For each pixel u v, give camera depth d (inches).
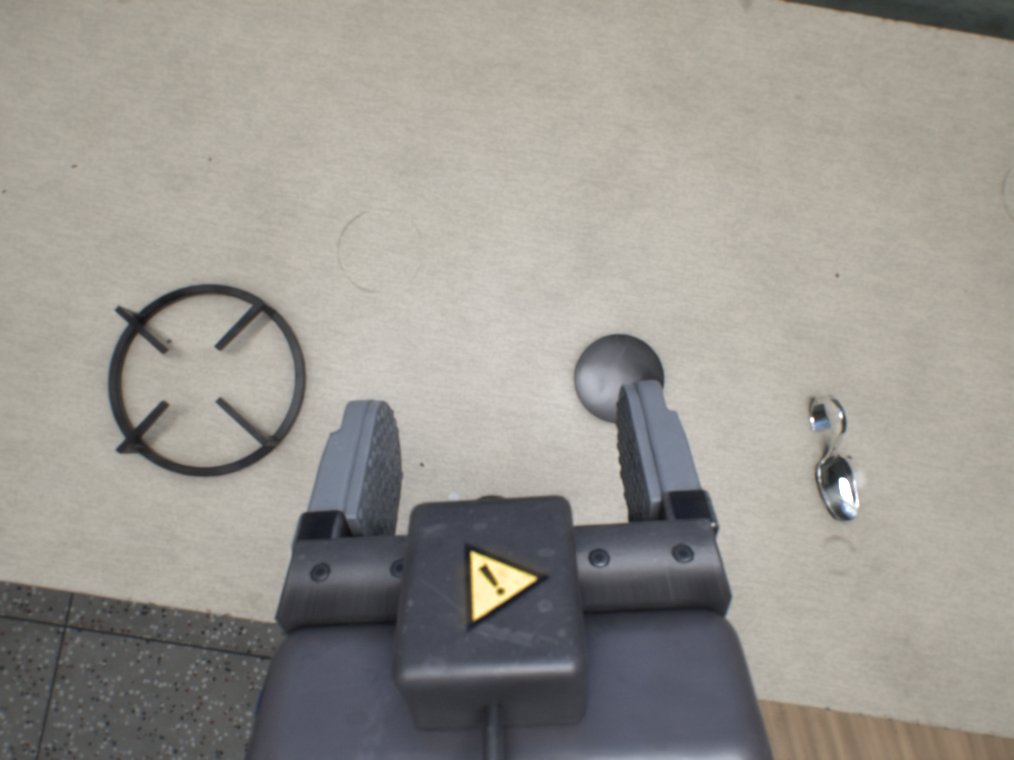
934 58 23.91
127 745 49.20
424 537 4.62
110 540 21.54
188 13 23.22
